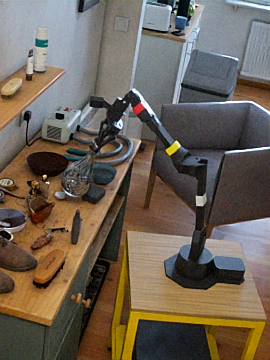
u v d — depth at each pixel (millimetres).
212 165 3326
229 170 2985
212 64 4161
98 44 3722
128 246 2230
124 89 3902
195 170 1922
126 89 3899
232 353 2693
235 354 2690
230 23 6277
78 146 2713
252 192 3139
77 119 2789
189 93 4189
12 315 1685
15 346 1753
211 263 2095
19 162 2486
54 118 2697
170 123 3465
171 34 4383
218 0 6196
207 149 3549
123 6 3657
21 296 1728
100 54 3829
